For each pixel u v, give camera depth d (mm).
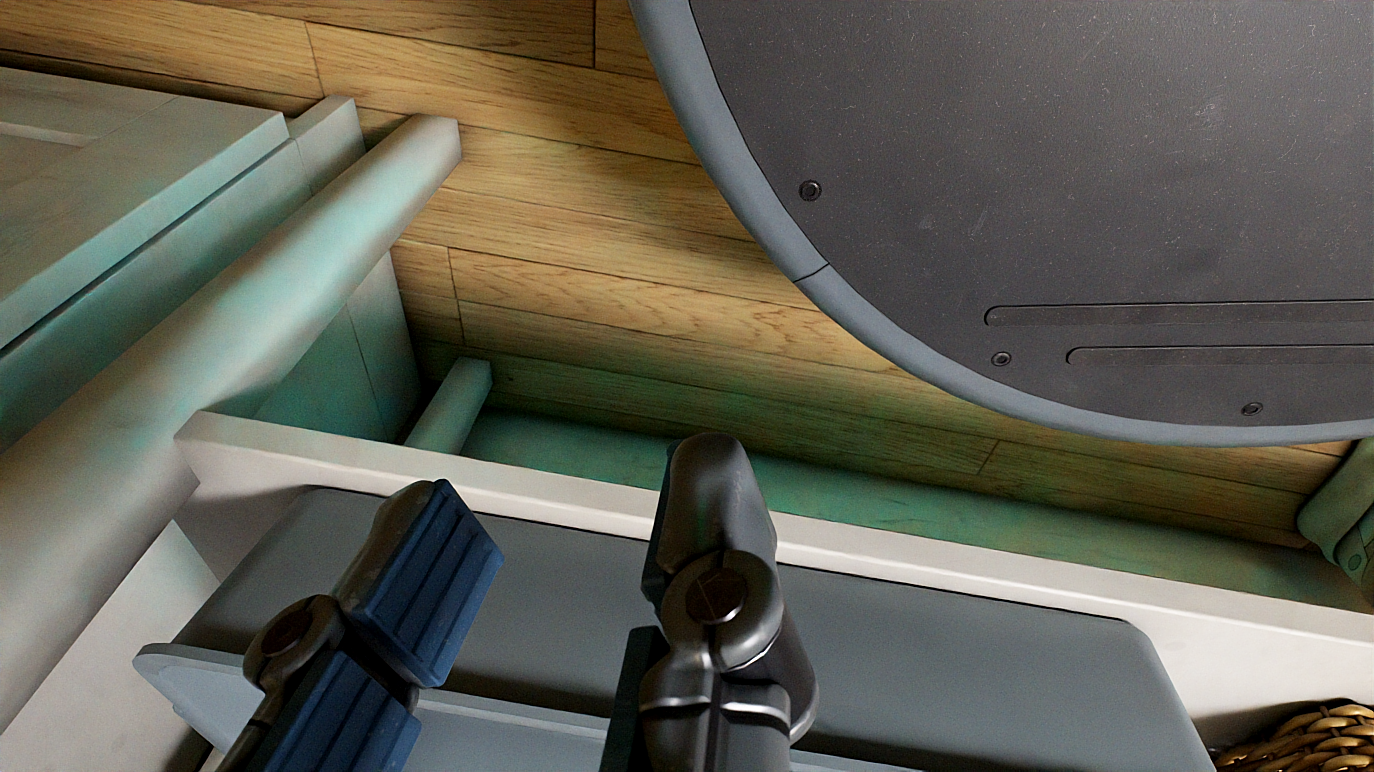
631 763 67
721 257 571
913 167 237
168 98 432
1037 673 262
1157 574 688
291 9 471
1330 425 294
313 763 87
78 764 362
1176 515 726
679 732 69
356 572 105
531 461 689
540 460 691
